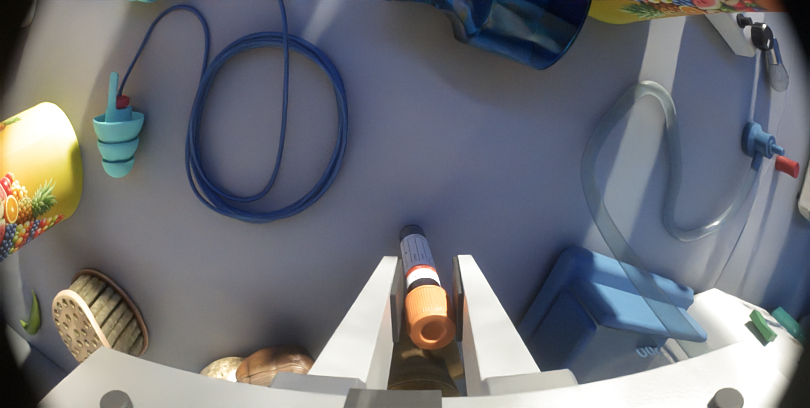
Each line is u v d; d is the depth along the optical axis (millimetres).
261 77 167
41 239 180
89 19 139
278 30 160
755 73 182
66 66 145
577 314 173
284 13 147
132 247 189
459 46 170
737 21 143
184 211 185
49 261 186
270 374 181
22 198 114
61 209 155
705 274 238
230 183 183
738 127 196
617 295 188
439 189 193
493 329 92
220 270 199
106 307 178
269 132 176
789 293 286
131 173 174
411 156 186
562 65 176
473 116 182
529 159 192
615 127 190
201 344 217
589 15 167
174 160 175
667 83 182
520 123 185
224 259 197
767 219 231
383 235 199
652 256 223
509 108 182
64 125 152
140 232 187
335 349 86
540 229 206
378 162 186
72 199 165
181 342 215
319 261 202
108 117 141
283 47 151
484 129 185
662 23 169
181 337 214
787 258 259
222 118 171
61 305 162
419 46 169
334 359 81
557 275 199
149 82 159
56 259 186
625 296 191
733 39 159
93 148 166
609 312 161
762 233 236
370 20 162
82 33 141
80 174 167
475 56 172
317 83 170
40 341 213
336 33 163
